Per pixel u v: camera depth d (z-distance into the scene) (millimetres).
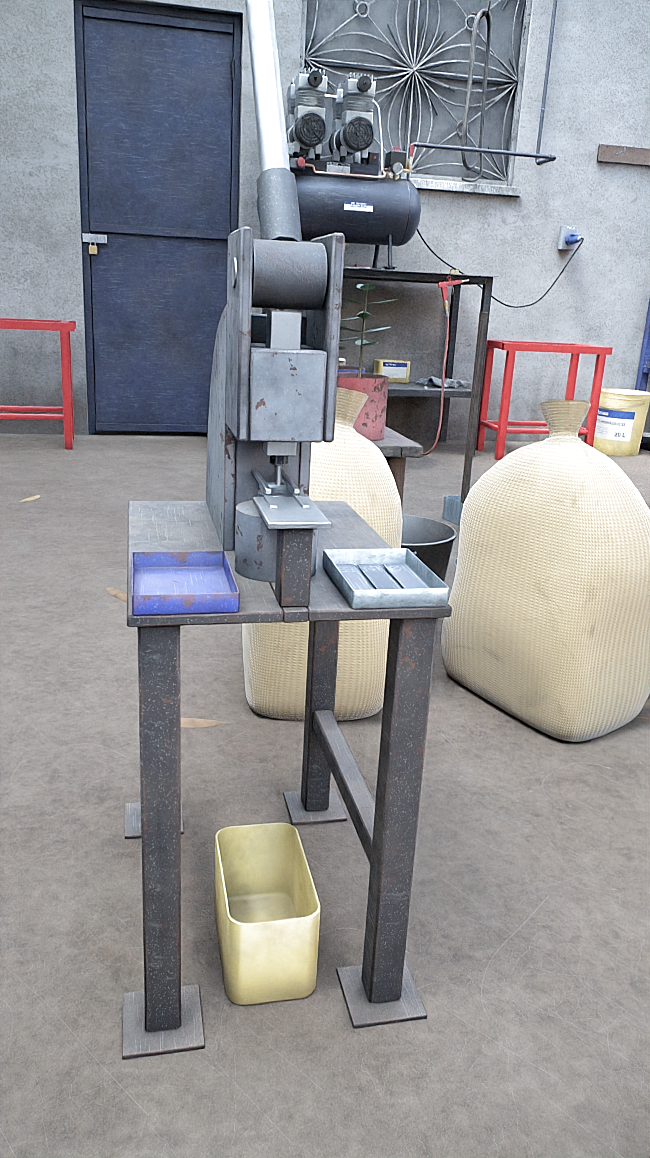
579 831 1379
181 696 1768
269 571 897
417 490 3814
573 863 1298
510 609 1665
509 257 4970
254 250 812
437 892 1219
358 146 4201
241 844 1154
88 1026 969
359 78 4067
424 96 4662
